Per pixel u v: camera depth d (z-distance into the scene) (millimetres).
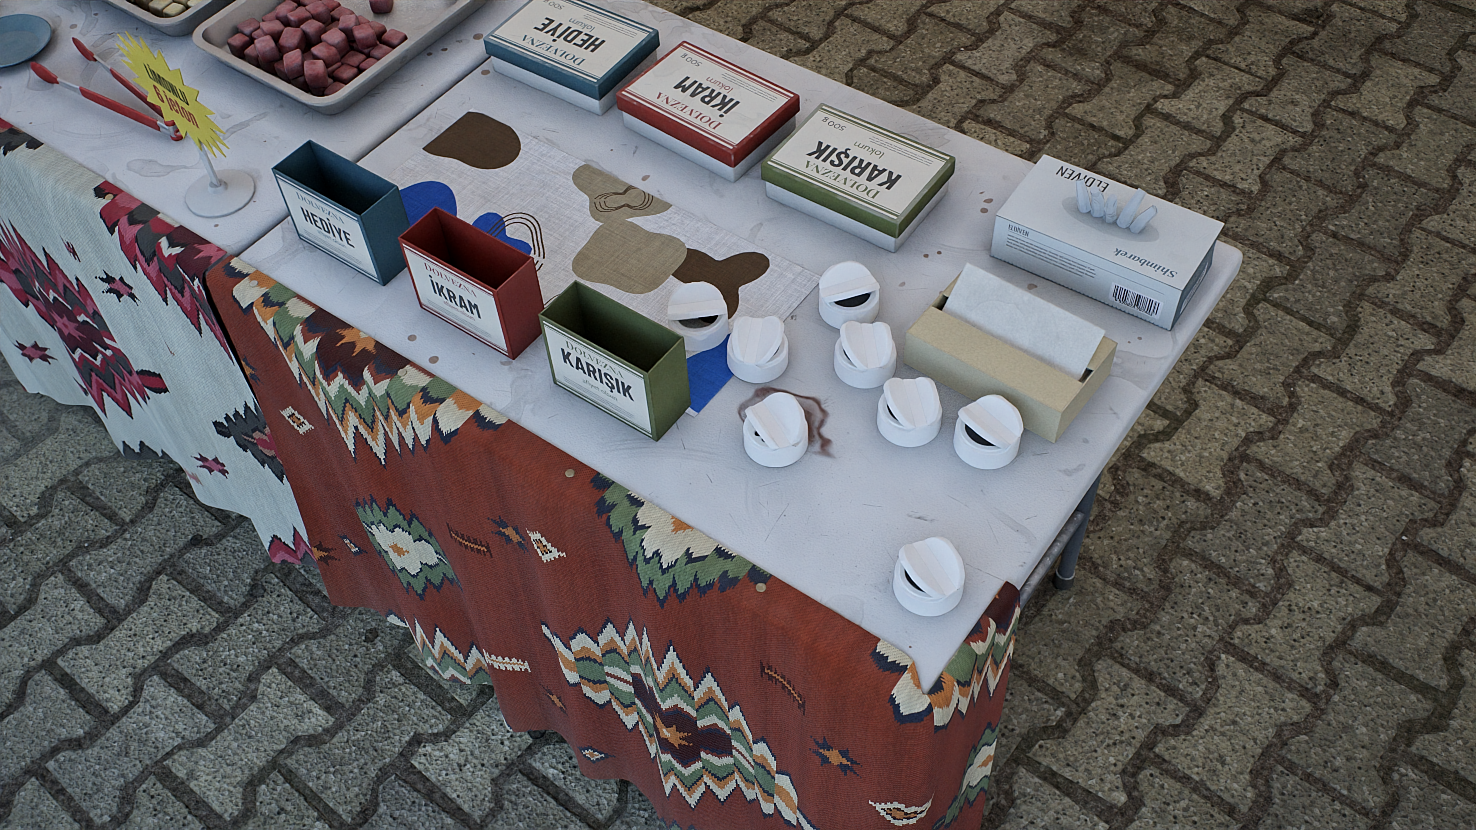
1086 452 1424
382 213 1549
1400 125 2799
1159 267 1488
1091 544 2226
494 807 2000
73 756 2072
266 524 2107
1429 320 2484
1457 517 2228
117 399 2205
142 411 2216
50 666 2172
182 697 2125
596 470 1435
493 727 2073
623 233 1643
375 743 2065
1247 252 2603
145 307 1846
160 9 1920
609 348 1503
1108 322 1530
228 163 1751
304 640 2178
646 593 1415
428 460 1550
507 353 1527
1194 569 2189
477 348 1544
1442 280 2539
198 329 1758
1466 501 2246
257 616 2207
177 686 2140
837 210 1607
